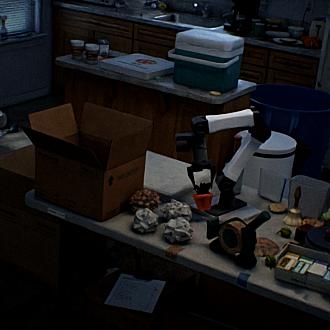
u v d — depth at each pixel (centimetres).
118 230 273.0
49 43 673.2
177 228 264.5
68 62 443.9
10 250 370.8
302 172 450.5
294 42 556.9
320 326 297.4
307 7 592.0
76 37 656.0
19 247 366.5
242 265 253.4
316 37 544.2
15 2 623.7
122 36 629.9
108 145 300.8
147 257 407.1
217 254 261.3
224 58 397.8
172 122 427.4
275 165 392.7
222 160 422.9
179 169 327.4
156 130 435.4
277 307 311.1
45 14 657.9
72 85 462.1
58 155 281.6
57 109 299.7
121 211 287.0
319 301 236.5
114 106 448.0
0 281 361.5
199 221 285.9
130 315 309.4
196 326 295.4
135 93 437.2
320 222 287.4
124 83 439.0
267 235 279.1
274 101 490.2
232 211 293.8
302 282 244.3
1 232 370.7
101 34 639.2
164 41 605.3
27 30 648.2
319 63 512.5
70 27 656.2
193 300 328.3
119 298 317.6
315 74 540.4
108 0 647.1
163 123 431.2
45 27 662.6
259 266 255.4
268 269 253.9
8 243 370.1
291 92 488.1
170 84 413.7
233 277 248.8
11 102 648.9
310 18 593.8
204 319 291.1
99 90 451.4
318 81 516.9
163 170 324.7
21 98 658.8
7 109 639.0
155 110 432.0
